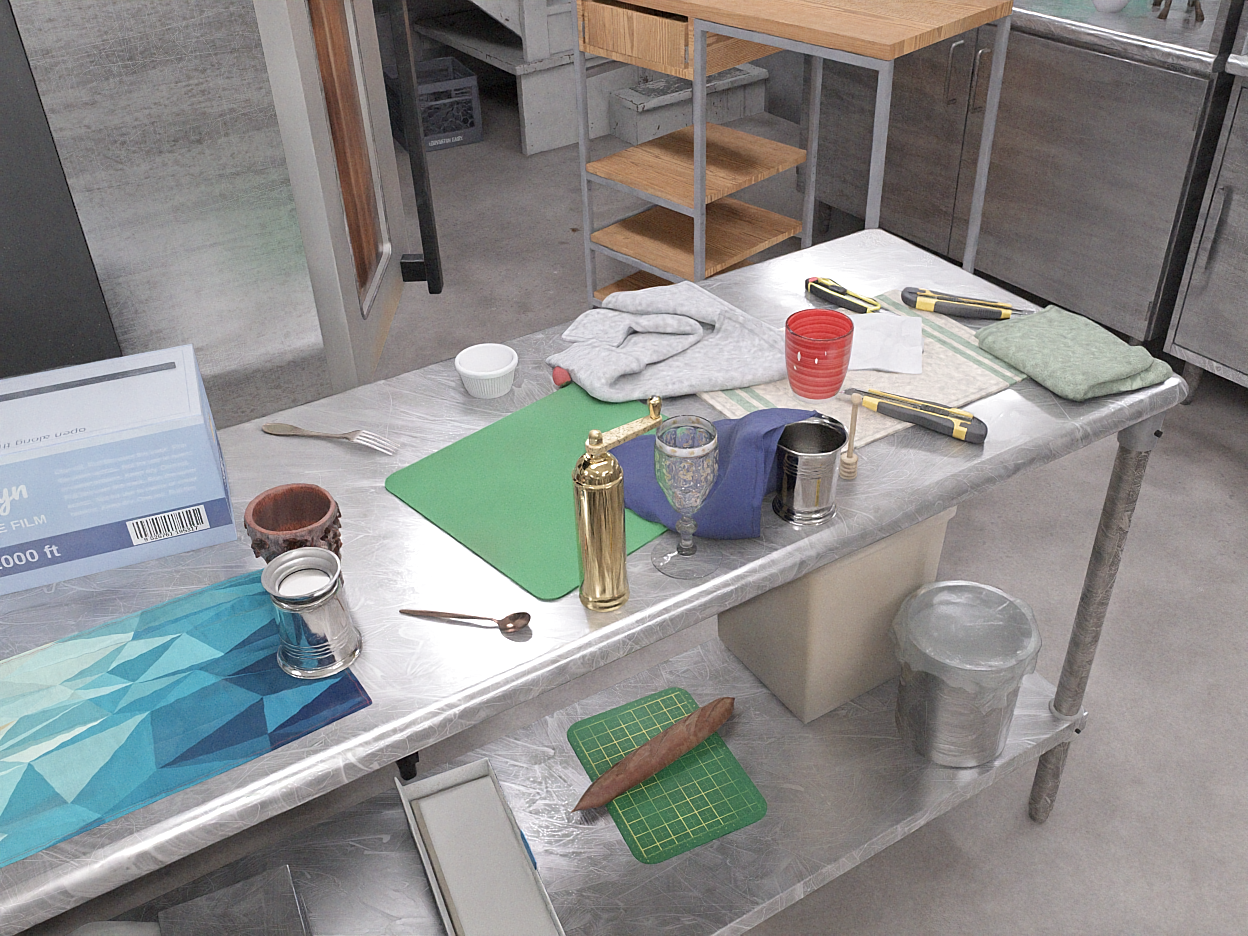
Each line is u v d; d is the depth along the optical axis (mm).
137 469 1214
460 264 3977
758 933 1882
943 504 1348
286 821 2093
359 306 1679
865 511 1307
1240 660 2342
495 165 4733
